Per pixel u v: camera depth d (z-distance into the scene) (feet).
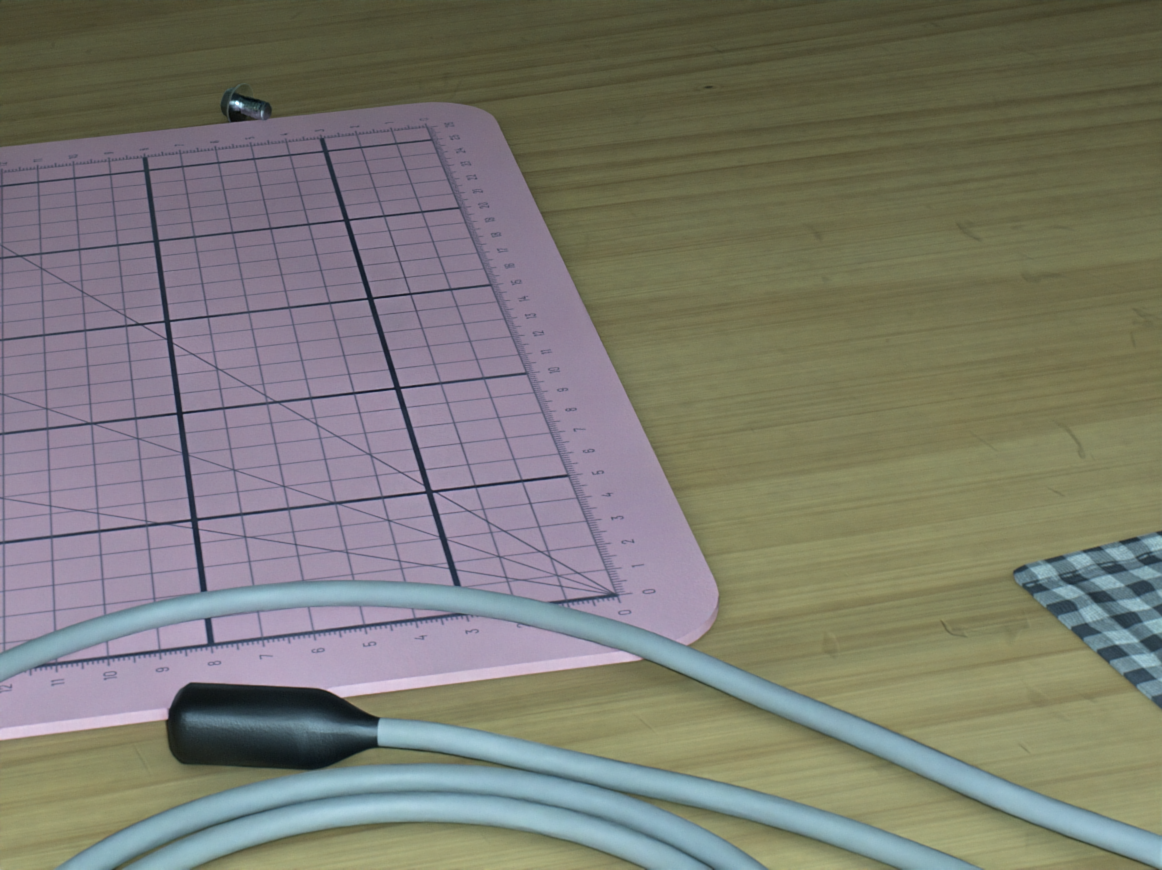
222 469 1.986
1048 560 1.806
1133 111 2.525
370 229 2.369
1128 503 1.873
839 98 2.604
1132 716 1.642
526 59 2.759
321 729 1.628
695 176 2.452
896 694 1.680
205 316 2.228
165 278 2.303
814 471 1.943
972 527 1.857
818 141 2.508
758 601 1.789
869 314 2.170
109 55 2.853
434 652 1.742
